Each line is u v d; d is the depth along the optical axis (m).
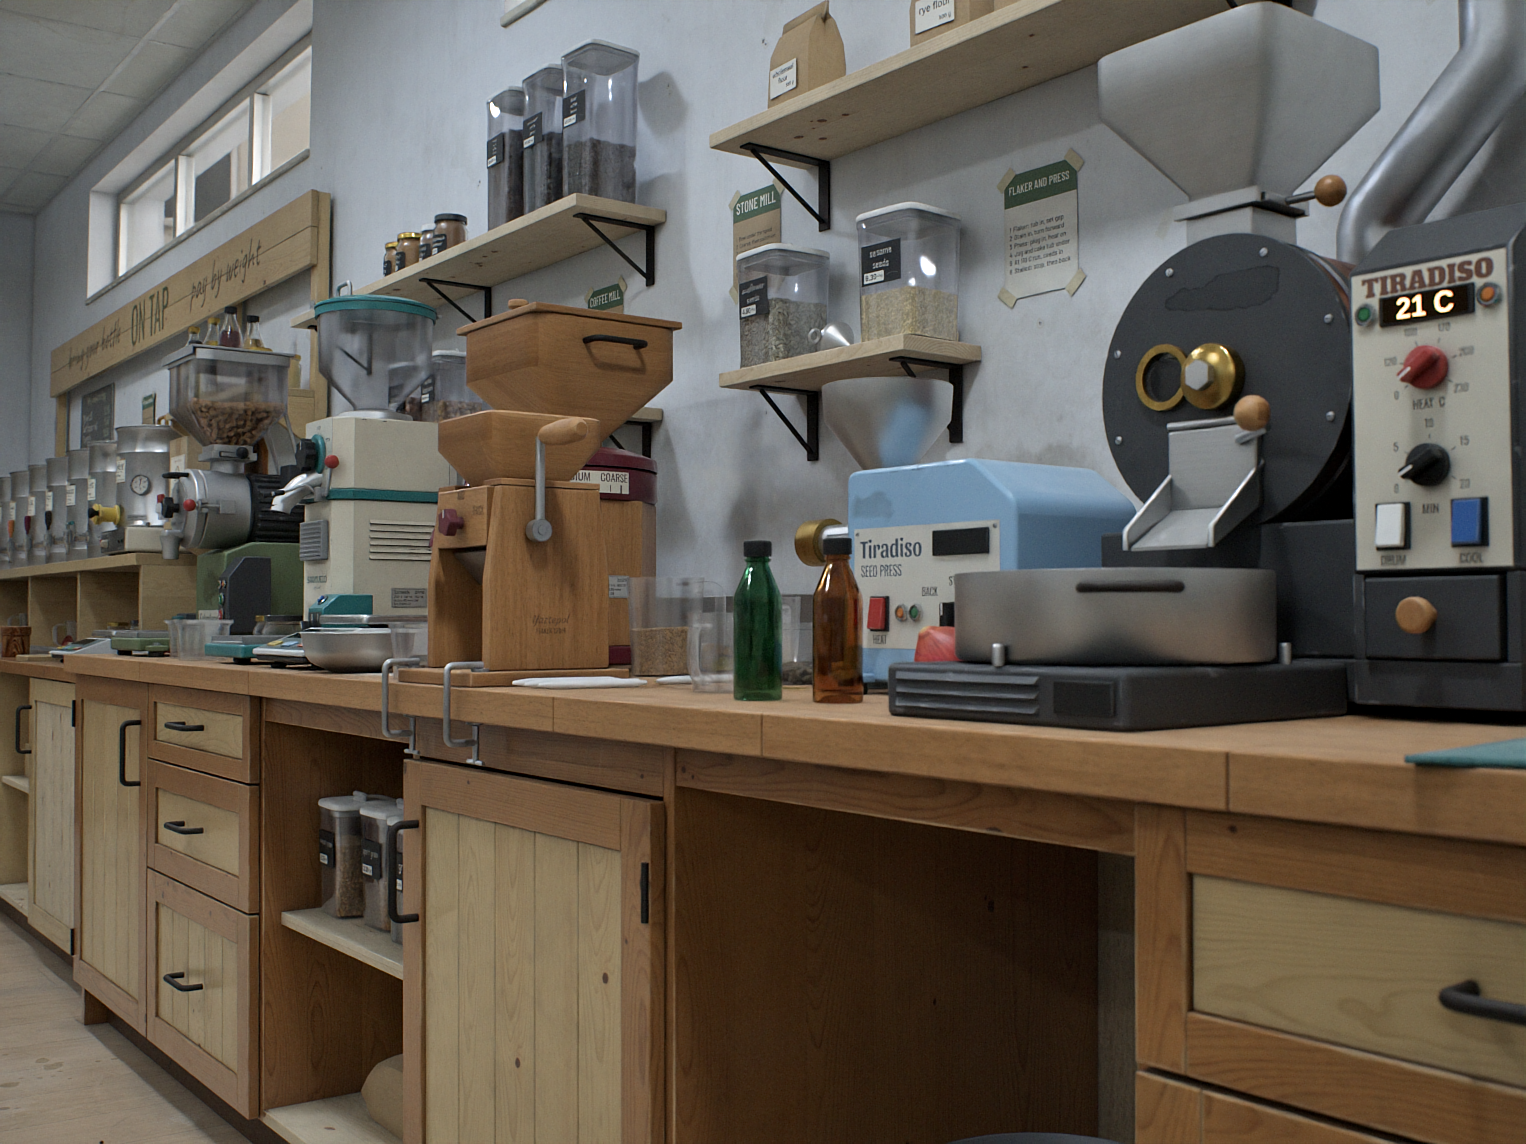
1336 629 1.273
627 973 1.544
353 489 2.757
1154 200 1.875
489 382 2.362
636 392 2.362
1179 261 1.409
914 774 1.179
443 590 1.965
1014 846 1.816
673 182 2.728
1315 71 1.314
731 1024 1.555
